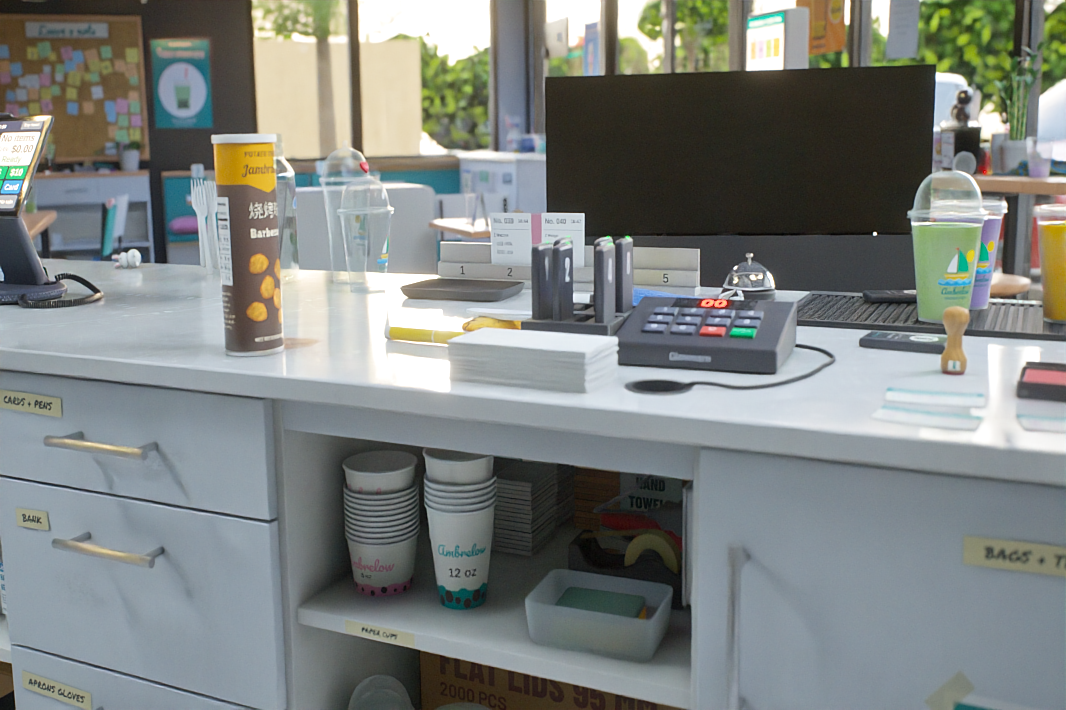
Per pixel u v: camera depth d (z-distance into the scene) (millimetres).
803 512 983
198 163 8838
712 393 1080
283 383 1210
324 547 1357
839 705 993
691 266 1727
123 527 1380
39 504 1445
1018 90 4131
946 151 4181
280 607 1298
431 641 1227
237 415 1269
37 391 1417
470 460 1251
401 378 1179
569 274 1274
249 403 1258
